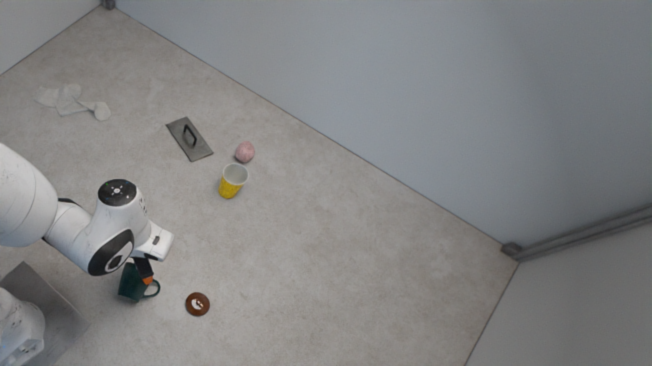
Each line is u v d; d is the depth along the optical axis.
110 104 1.206
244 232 1.029
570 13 0.640
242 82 1.231
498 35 0.722
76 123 1.175
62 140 1.149
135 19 1.360
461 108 0.853
